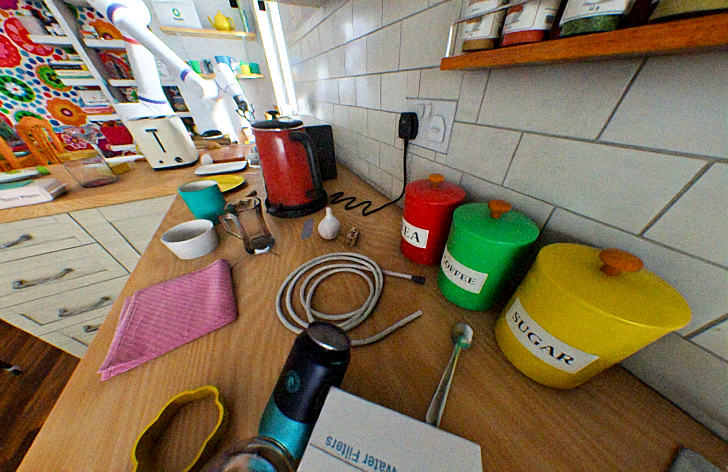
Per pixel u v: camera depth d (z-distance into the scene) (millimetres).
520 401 225
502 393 231
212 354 269
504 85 274
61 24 1828
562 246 221
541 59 190
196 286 352
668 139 177
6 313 761
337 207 595
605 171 215
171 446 200
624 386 235
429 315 311
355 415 152
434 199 318
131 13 1185
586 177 230
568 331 186
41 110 2161
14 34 1888
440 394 227
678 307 160
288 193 519
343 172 840
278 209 508
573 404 222
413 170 492
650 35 138
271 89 2216
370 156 663
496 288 281
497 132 299
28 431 878
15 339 1207
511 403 224
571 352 193
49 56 2024
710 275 178
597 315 164
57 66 1929
